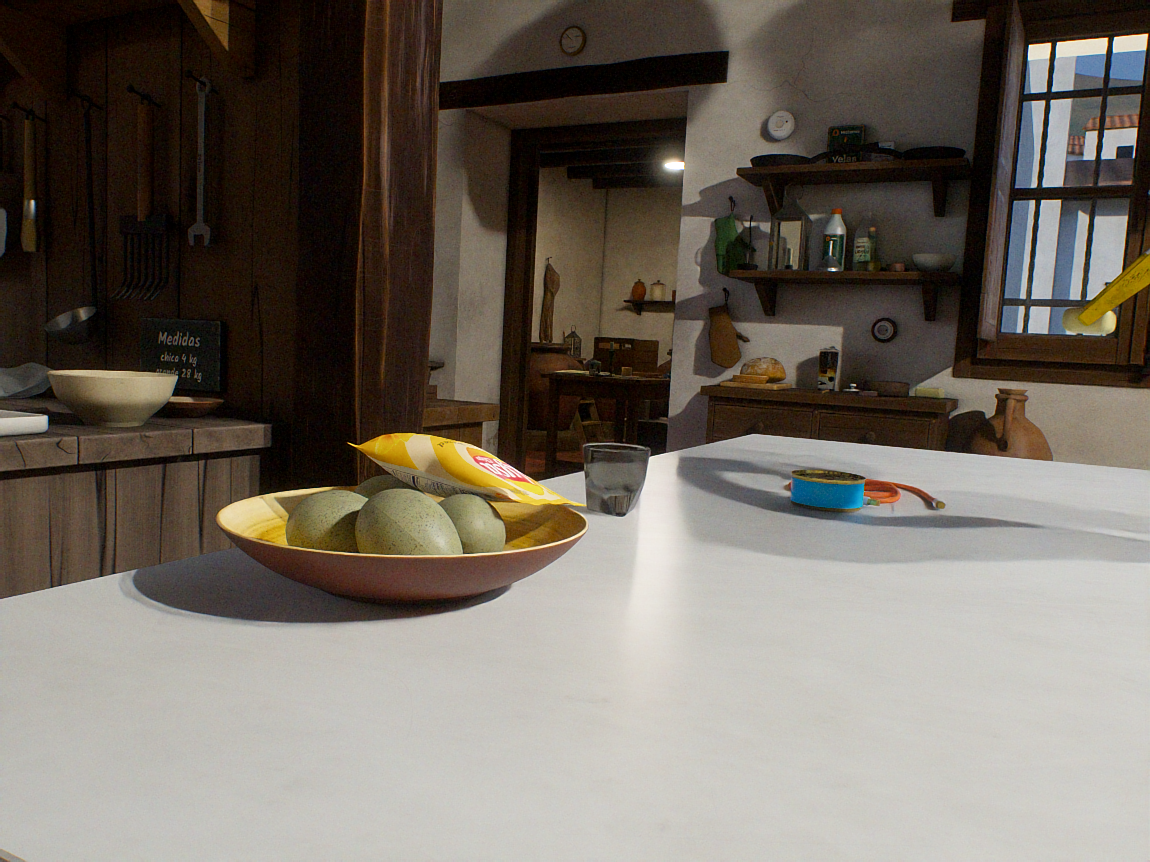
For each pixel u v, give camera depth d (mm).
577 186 9939
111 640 507
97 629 524
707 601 651
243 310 1460
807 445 1853
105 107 1598
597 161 8859
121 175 1588
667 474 1308
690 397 3836
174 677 459
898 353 3444
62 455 1089
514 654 519
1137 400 3097
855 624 613
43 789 343
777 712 454
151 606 572
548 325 9565
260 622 552
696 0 3719
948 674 523
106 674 458
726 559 787
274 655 497
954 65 3293
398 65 1268
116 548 1190
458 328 4366
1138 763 417
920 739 431
